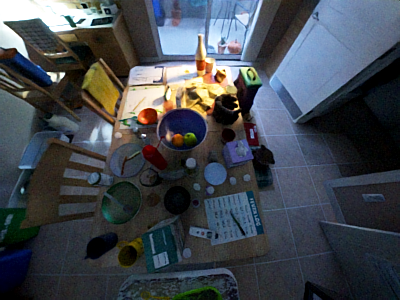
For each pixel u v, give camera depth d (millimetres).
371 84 2272
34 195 436
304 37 1358
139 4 1500
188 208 618
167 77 990
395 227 845
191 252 543
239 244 561
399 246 699
